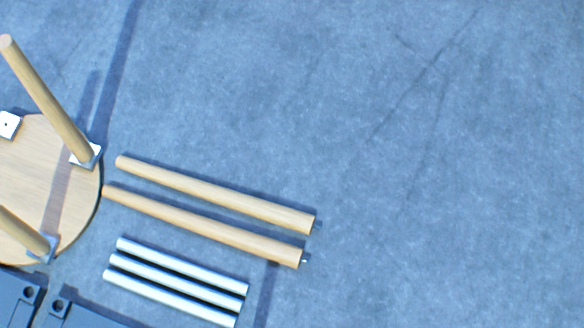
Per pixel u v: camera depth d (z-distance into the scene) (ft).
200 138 4.086
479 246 3.794
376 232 3.835
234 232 3.720
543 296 3.660
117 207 3.895
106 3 4.532
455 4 4.522
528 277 3.710
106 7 4.517
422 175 3.983
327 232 3.836
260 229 3.843
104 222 3.855
